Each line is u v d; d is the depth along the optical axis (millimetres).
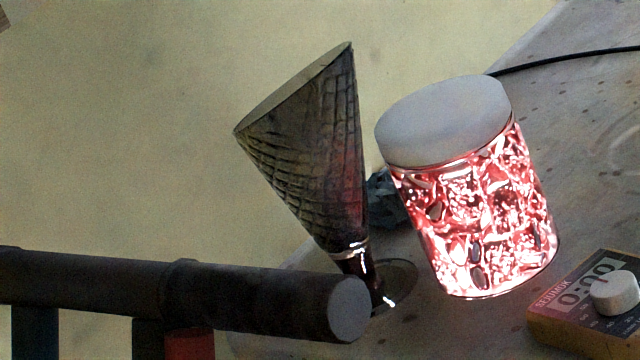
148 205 1345
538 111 1481
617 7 1606
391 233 1385
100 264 973
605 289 1148
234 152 1409
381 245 1374
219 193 1398
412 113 1249
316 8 1473
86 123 1300
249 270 912
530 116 1478
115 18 1317
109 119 1315
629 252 1250
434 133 1211
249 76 1419
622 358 1126
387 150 1222
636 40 1536
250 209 1423
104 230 1314
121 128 1324
